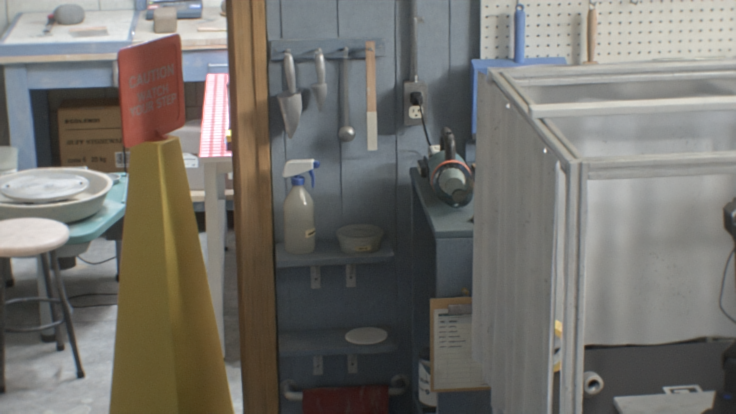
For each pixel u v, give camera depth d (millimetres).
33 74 6295
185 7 6671
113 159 6825
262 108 3885
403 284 4078
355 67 3896
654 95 3189
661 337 3337
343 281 4064
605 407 3040
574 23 3885
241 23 3823
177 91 4131
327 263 3899
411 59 3882
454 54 3908
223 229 5972
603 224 3256
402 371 4150
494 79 3061
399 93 3925
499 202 2942
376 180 3988
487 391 3578
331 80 3901
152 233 4078
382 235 4033
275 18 3843
